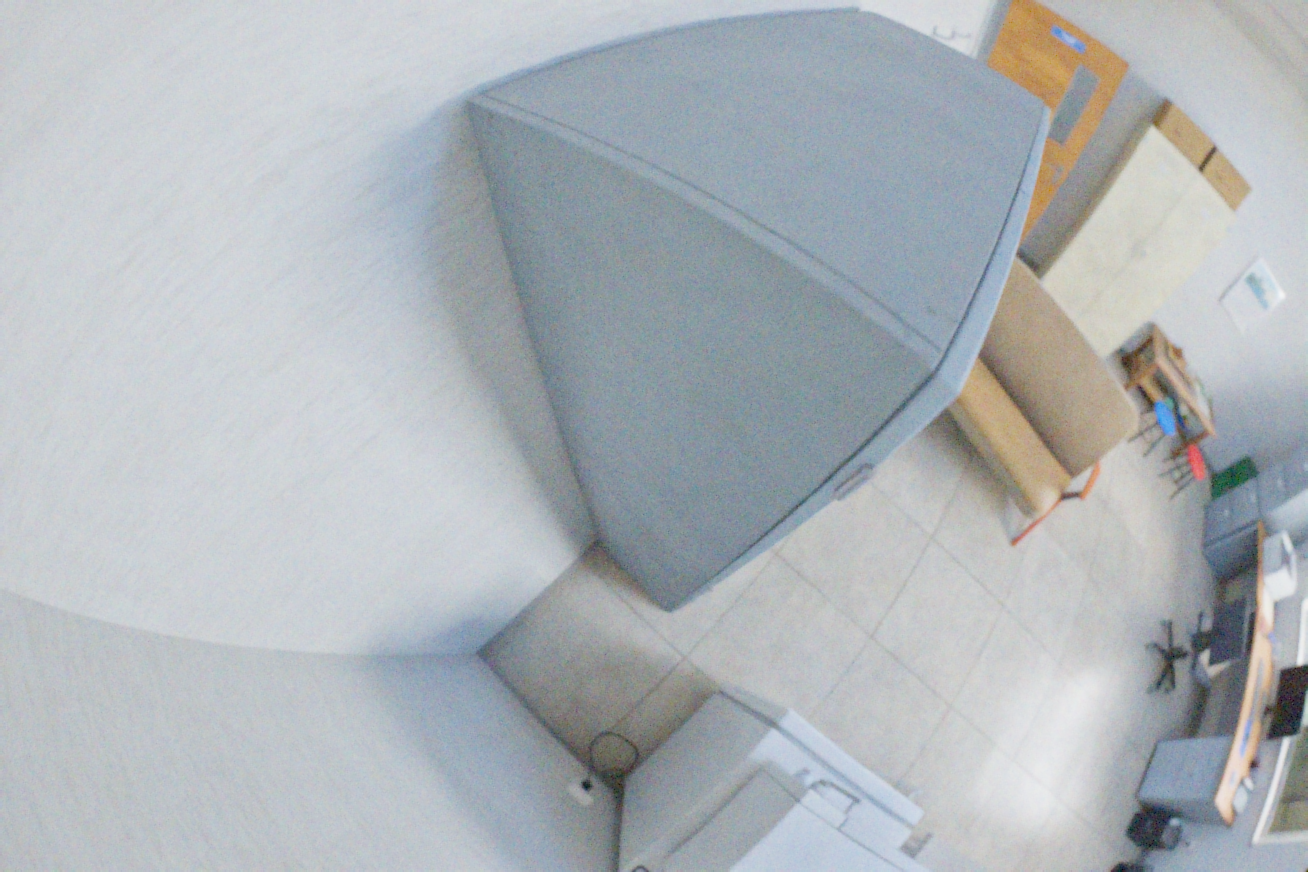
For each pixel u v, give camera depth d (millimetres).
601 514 1203
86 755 112
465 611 1197
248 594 460
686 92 297
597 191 276
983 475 2042
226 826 213
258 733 384
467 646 1459
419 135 314
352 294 370
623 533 1148
